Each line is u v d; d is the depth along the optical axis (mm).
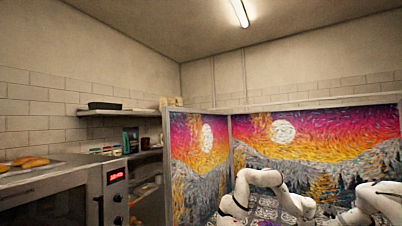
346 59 1734
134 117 1824
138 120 1872
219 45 2151
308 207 972
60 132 1212
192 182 1285
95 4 1327
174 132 1129
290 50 1979
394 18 1576
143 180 1874
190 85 2622
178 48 2177
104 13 1437
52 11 1221
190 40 1983
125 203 909
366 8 1551
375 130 1492
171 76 2501
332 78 1785
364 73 1665
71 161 888
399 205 649
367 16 1666
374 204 703
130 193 1689
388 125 1453
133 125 1804
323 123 1678
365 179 1516
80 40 1380
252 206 1689
